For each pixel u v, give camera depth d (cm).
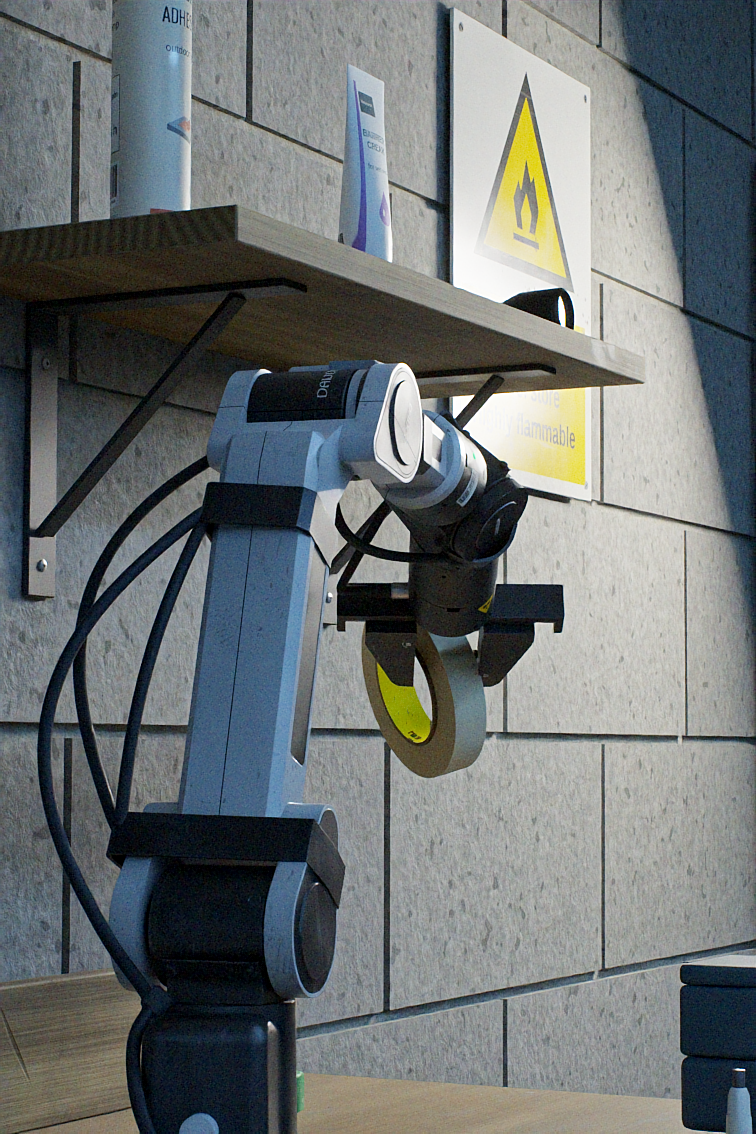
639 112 257.9
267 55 191.1
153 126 153.2
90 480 160.7
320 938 117.0
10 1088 153.2
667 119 264.9
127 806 119.3
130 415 158.8
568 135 239.1
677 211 266.6
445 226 217.3
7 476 160.0
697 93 273.6
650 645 256.1
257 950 114.6
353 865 199.2
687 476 267.0
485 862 220.3
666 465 261.8
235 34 186.9
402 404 130.5
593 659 243.0
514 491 153.8
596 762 242.9
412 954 207.5
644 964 254.1
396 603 167.0
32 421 161.7
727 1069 142.8
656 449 259.4
